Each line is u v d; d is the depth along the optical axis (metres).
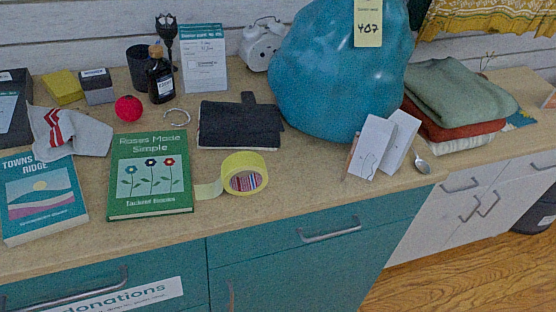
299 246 0.932
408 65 1.257
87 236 0.683
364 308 1.609
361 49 0.756
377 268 1.218
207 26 0.935
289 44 0.807
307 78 0.802
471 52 1.463
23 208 0.681
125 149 0.806
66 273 0.696
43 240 0.670
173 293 0.886
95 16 0.921
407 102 1.183
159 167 0.782
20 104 0.886
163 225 0.714
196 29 0.917
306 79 0.804
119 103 0.848
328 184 0.824
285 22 1.104
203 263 0.833
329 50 0.753
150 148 0.815
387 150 0.823
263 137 0.862
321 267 1.064
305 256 0.979
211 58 0.949
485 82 1.187
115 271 0.743
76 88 0.914
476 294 1.705
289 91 0.858
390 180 0.850
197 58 0.940
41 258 0.647
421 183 0.873
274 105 0.936
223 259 0.850
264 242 0.856
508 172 1.367
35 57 0.943
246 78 1.050
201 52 0.935
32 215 0.673
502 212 1.645
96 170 0.785
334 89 0.794
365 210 0.906
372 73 0.785
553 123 1.363
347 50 0.752
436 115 1.104
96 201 0.735
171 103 0.949
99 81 0.874
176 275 0.831
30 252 0.652
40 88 0.936
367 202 0.881
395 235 1.074
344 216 0.893
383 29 0.755
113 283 0.772
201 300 0.962
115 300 0.822
